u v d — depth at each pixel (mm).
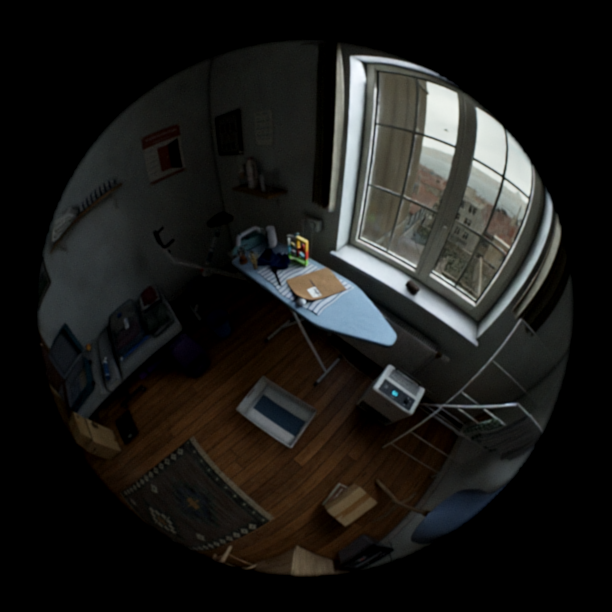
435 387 1376
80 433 496
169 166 1282
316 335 1970
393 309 1298
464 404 1194
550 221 227
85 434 570
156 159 1124
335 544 691
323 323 991
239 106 955
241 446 1288
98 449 674
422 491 944
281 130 961
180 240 1891
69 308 971
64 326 863
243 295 2297
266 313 2134
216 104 1030
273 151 1129
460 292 1009
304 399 1569
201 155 1460
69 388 844
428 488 947
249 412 1476
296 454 1271
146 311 1620
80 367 1060
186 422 1359
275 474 1157
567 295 234
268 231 1291
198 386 1590
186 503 842
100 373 1164
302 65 484
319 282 1162
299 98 712
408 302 1171
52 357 668
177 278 2116
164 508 711
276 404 1530
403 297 1133
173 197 1535
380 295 1315
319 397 1581
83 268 1025
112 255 1288
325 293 1110
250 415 1461
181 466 1082
